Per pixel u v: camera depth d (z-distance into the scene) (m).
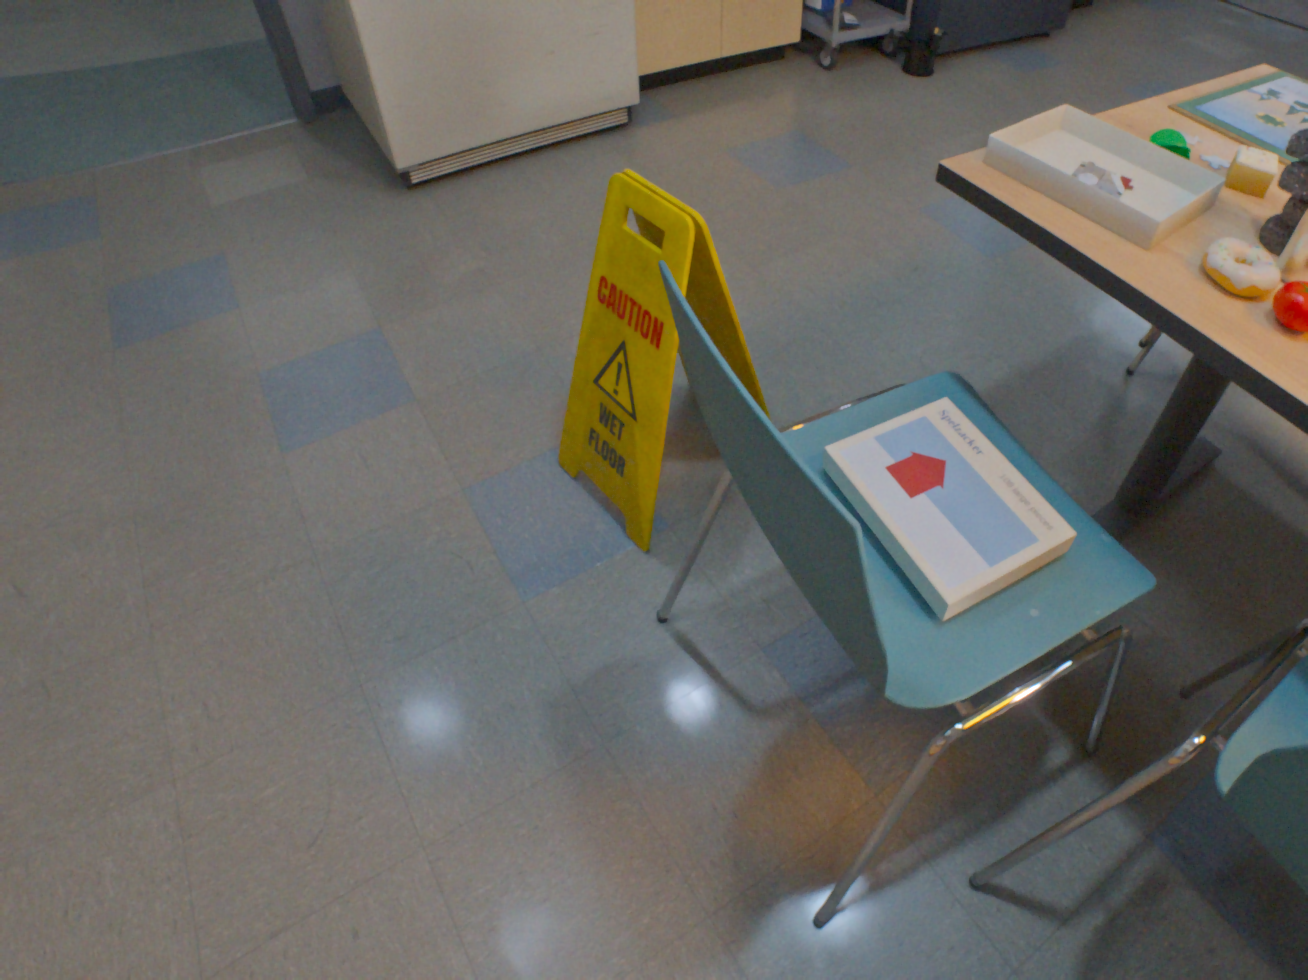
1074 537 0.900
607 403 1.383
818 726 1.230
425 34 1.994
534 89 2.285
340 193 2.283
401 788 1.123
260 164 2.405
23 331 1.796
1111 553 0.930
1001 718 1.248
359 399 1.681
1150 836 1.119
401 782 1.129
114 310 1.866
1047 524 0.903
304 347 1.793
